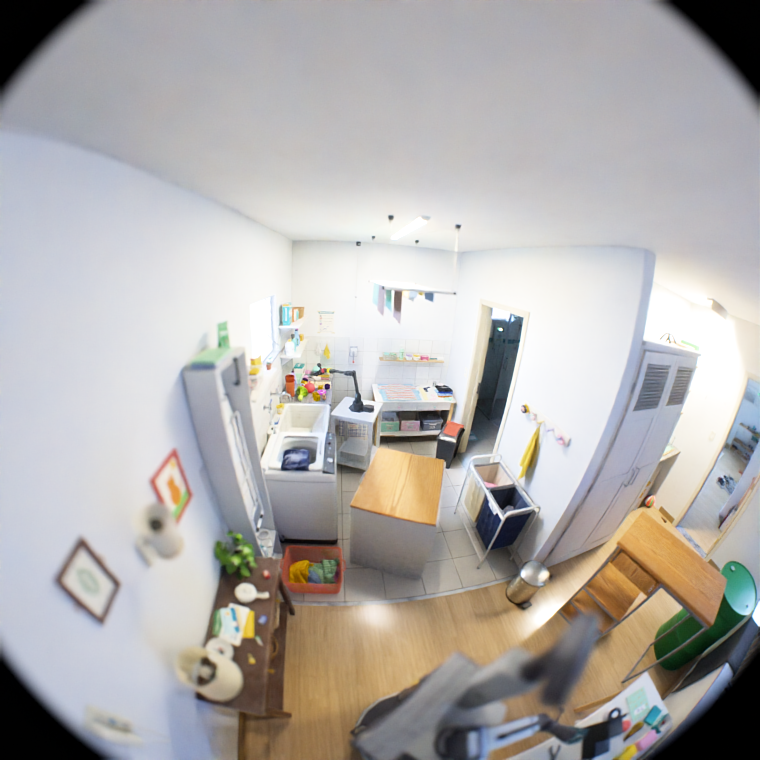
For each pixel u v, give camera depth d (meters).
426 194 1.118
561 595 1.623
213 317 1.329
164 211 0.745
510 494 2.199
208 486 1.215
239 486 1.260
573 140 0.395
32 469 0.263
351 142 0.629
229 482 1.246
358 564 2.085
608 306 1.336
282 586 1.378
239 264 1.629
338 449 3.722
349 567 2.060
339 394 4.127
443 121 0.473
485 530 2.080
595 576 1.353
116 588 0.412
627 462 1.549
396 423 3.853
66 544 0.304
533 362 2.158
